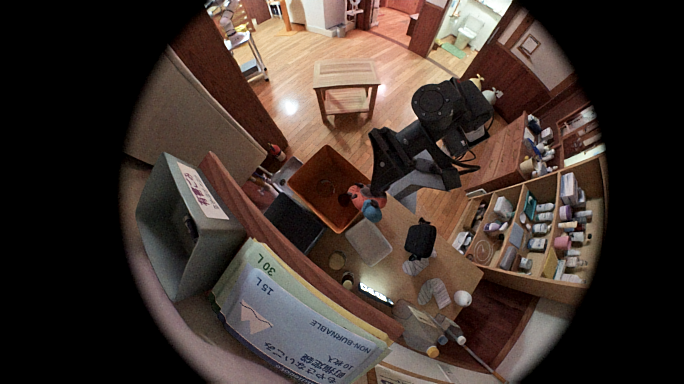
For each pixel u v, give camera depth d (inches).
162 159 4.67
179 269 4.83
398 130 68.54
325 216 24.16
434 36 66.14
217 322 5.31
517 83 54.39
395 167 10.34
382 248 24.84
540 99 49.06
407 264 24.53
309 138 64.74
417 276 24.25
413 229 23.13
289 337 4.92
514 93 60.40
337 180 26.65
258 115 39.57
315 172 24.65
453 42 98.01
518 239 30.45
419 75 79.15
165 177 5.28
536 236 30.09
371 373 8.88
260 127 43.50
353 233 25.05
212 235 4.66
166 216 6.12
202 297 5.80
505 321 23.18
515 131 46.53
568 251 16.54
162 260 4.07
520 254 29.69
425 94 7.24
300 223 24.71
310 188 26.04
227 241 5.69
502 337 20.45
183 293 3.65
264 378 4.16
